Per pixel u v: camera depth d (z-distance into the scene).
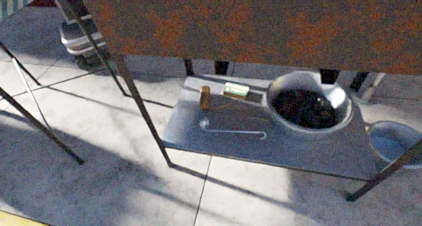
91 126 1.334
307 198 0.948
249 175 1.041
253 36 0.445
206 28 0.456
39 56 1.917
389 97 1.266
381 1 0.345
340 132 0.893
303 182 0.994
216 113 1.022
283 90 1.018
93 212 0.996
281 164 0.830
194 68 1.600
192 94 1.117
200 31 0.465
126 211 0.986
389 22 0.365
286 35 0.426
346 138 0.873
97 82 1.604
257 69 1.527
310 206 0.926
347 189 0.955
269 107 0.861
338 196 0.940
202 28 0.458
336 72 0.538
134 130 1.282
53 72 1.740
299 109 0.891
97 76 1.650
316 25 0.397
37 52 1.964
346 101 0.864
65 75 1.698
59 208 1.023
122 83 1.569
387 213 0.881
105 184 1.080
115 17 0.488
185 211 0.962
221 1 0.405
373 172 0.776
